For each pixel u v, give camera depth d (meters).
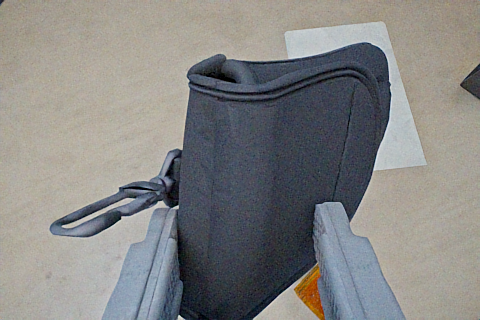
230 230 0.136
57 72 0.687
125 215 0.140
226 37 0.705
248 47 0.697
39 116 0.658
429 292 0.549
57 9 0.734
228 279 0.143
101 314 0.549
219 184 0.134
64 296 0.558
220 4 0.730
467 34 0.695
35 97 0.671
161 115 0.654
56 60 0.696
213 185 0.136
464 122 0.637
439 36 0.695
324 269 0.145
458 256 0.565
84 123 0.652
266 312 0.545
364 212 0.590
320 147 0.151
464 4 0.716
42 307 0.554
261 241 0.137
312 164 0.150
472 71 0.660
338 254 0.130
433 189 0.600
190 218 0.147
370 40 0.694
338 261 0.127
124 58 0.694
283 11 0.722
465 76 0.666
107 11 0.730
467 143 0.624
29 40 0.711
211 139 0.130
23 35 0.716
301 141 0.139
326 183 0.163
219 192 0.135
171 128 0.645
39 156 0.633
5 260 0.577
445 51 0.684
